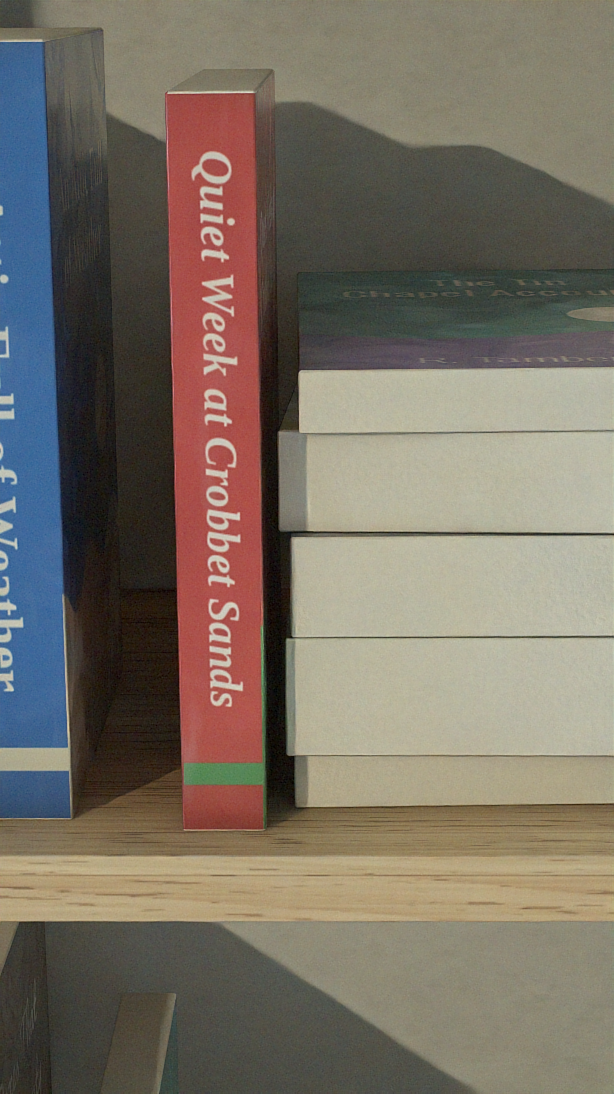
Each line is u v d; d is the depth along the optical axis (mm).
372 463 560
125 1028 730
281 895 555
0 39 528
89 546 613
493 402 552
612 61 749
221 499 546
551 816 576
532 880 552
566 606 564
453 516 562
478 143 757
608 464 556
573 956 830
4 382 548
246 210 528
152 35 750
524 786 582
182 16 748
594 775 582
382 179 760
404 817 577
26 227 539
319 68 752
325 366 555
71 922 832
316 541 561
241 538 549
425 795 583
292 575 563
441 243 765
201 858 553
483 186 760
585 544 560
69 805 576
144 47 751
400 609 565
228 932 831
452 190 761
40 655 566
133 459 787
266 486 577
